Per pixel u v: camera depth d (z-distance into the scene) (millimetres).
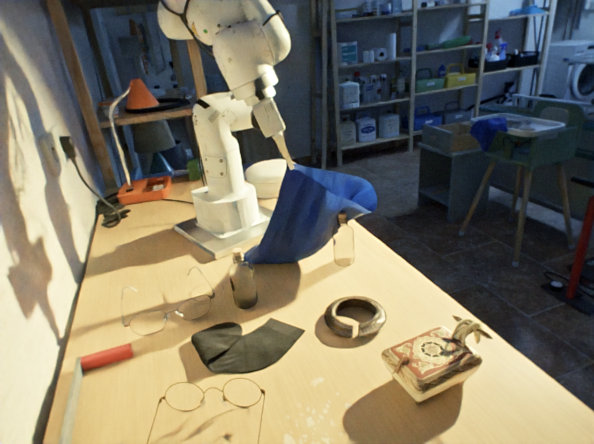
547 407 442
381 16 3630
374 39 4009
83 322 664
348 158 4304
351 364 526
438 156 2907
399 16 3941
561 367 1555
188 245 882
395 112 4368
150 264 820
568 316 1806
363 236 842
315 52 3819
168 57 3459
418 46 4197
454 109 4594
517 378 481
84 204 1026
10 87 689
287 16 3653
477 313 1881
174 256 842
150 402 501
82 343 616
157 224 1002
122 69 3378
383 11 3693
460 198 2677
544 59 4423
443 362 452
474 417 440
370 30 3961
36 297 583
